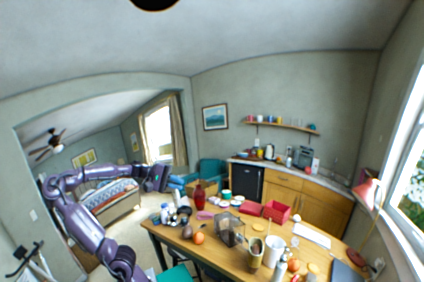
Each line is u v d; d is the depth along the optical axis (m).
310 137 1.111
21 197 0.673
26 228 0.863
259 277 0.559
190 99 1.666
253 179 1.656
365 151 0.566
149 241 2.205
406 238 0.220
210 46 0.586
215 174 2.271
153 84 1.121
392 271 0.273
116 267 0.368
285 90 0.867
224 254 0.662
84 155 2.930
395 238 0.247
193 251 0.699
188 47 0.586
